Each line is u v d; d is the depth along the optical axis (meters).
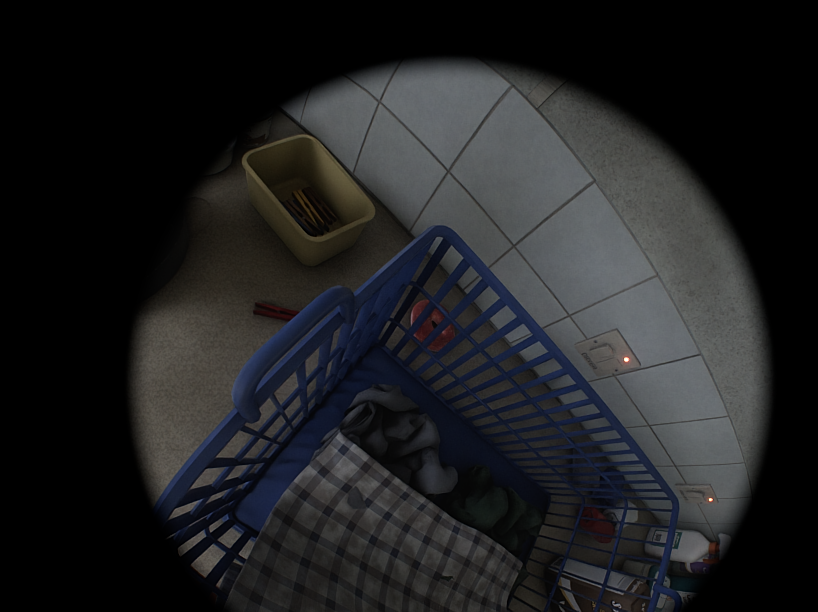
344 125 0.423
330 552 0.284
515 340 0.596
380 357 0.450
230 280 0.361
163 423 0.291
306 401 0.284
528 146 0.327
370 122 0.400
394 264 0.220
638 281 0.377
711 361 0.400
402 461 0.406
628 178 0.301
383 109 0.374
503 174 0.370
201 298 0.338
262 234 0.394
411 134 0.387
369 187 0.500
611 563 0.408
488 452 0.520
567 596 0.483
